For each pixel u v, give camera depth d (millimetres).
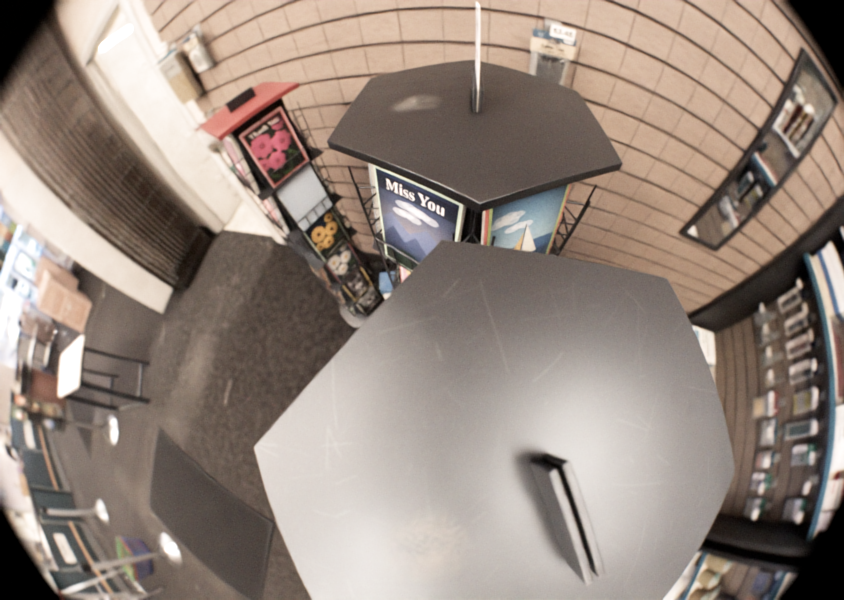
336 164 994
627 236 862
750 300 685
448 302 164
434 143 233
